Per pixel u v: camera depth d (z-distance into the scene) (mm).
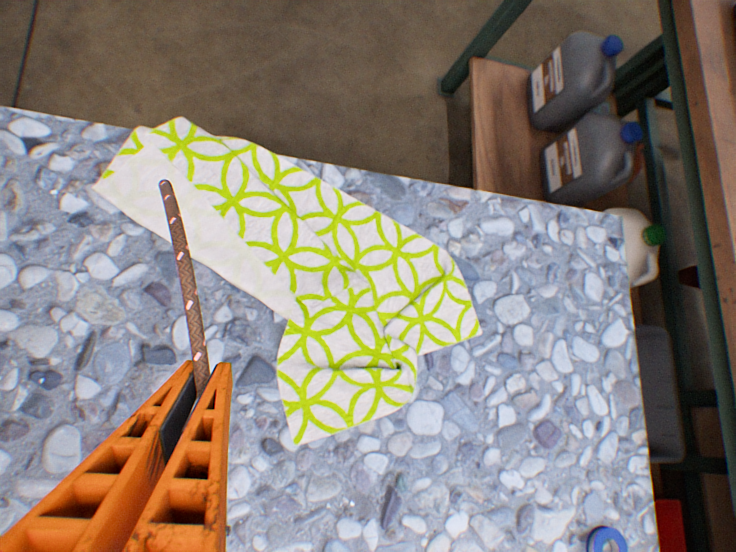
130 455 149
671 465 1478
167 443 159
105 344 534
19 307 517
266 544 538
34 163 553
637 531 687
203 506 137
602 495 683
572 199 1469
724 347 759
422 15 1815
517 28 1953
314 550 552
